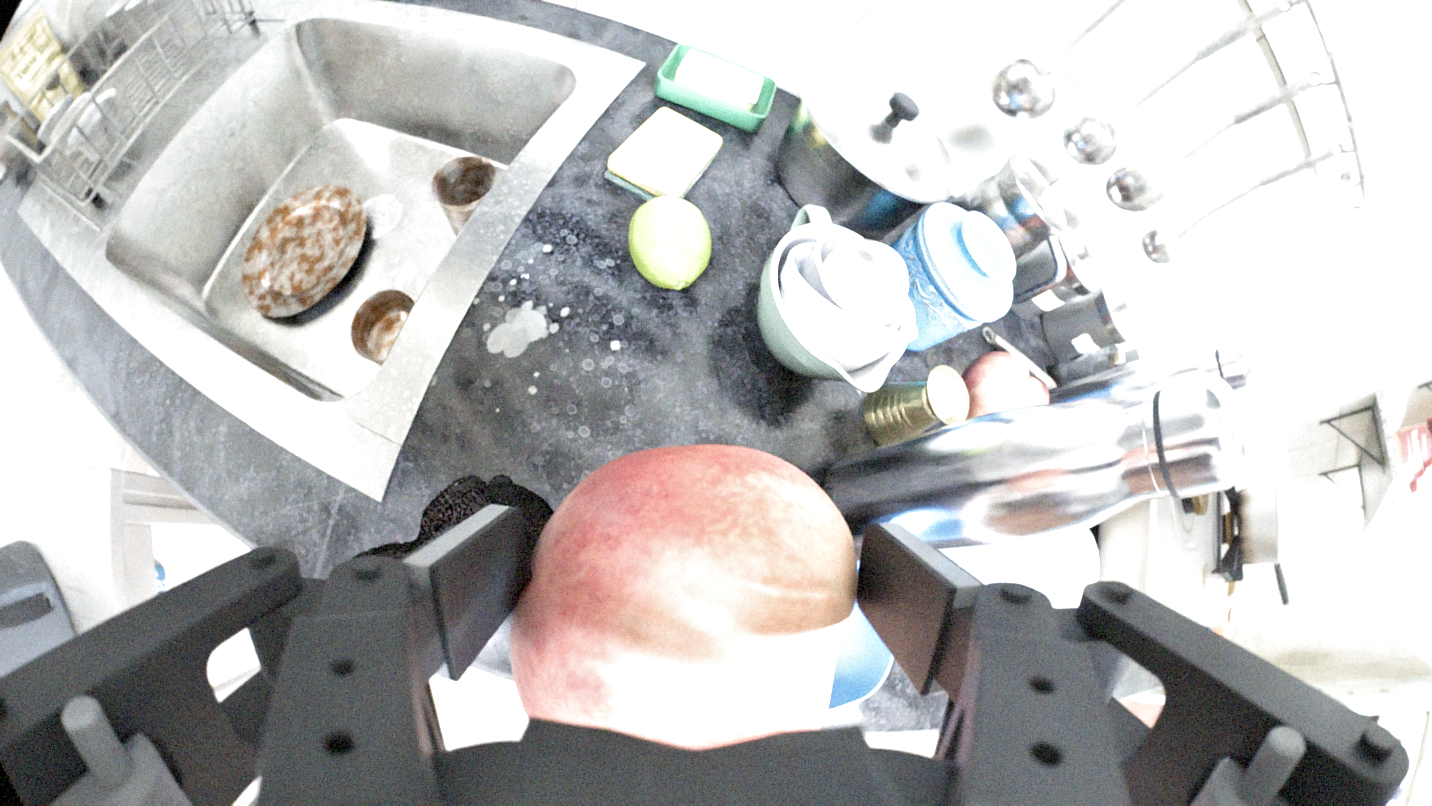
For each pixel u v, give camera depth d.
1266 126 0.164
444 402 0.239
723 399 0.304
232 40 0.189
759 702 0.065
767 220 0.359
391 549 0.107
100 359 0.113
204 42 0.168
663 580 0.068
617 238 0.307
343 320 0.364
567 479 0.256
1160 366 0.252
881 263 0.276
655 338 0.298
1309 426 0.427
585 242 0.297
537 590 0.075
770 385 0.320
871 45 0.338
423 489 0.223
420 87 0.358
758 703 0.065
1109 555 0.384
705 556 0.071
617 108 0.338
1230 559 0.414
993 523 0.167
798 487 0.089
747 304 0.330
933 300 0.309
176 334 0.158
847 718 0.275
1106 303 0.389
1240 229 0.280
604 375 0.280
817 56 0.369
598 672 0.063
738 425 0.303
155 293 0.171
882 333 0.242
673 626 0.065
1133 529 0.365
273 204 0.343
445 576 0.056
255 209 0.328
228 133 0.230
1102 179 0.355
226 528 0.159
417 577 0.053
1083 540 0.210
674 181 0.306
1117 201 0.313
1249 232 0.273
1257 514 0.388
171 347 0.155
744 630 0.068
